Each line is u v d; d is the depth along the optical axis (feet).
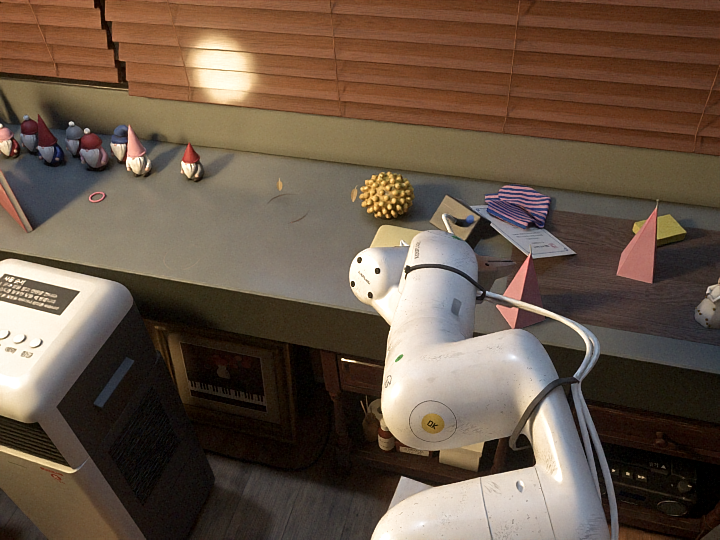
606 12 3.699
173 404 4.787
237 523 5.631
